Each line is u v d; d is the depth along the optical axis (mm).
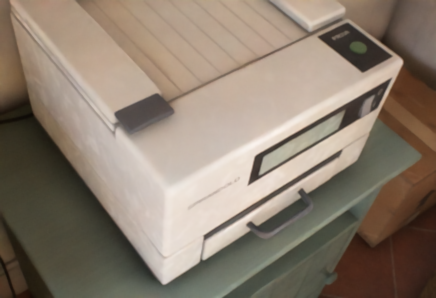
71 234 778
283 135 639
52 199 812
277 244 799
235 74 675
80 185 832
